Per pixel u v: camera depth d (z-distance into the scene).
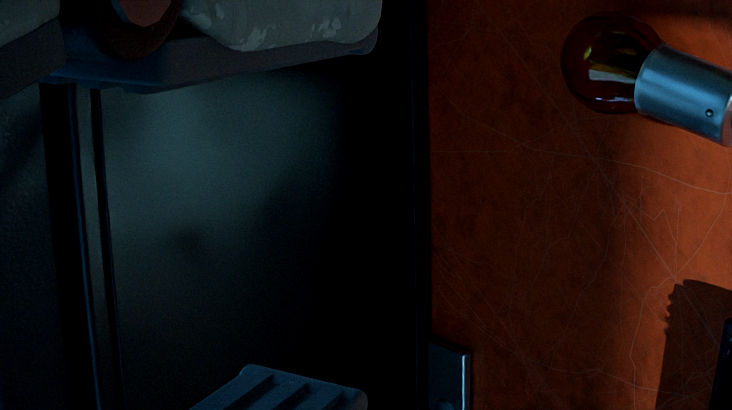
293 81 0.280
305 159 0.286
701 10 0.232
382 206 0.305
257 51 0.092
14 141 0.245
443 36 0.300
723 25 0.228
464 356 0.310
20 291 0.252
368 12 0.106
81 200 0.250
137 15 0.075
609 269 0.266
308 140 0.286
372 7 0.107
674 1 0.238
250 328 0.284
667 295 0.253
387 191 0.305
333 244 0.296
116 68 0.083
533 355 0.292
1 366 0.252
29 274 0.253
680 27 0.238
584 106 0.264
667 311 0.254
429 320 0.323
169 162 0.262
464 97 0.297
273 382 0.124
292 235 0.288
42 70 0.069
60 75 0.086
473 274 0.306
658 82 0.224
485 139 0.294
